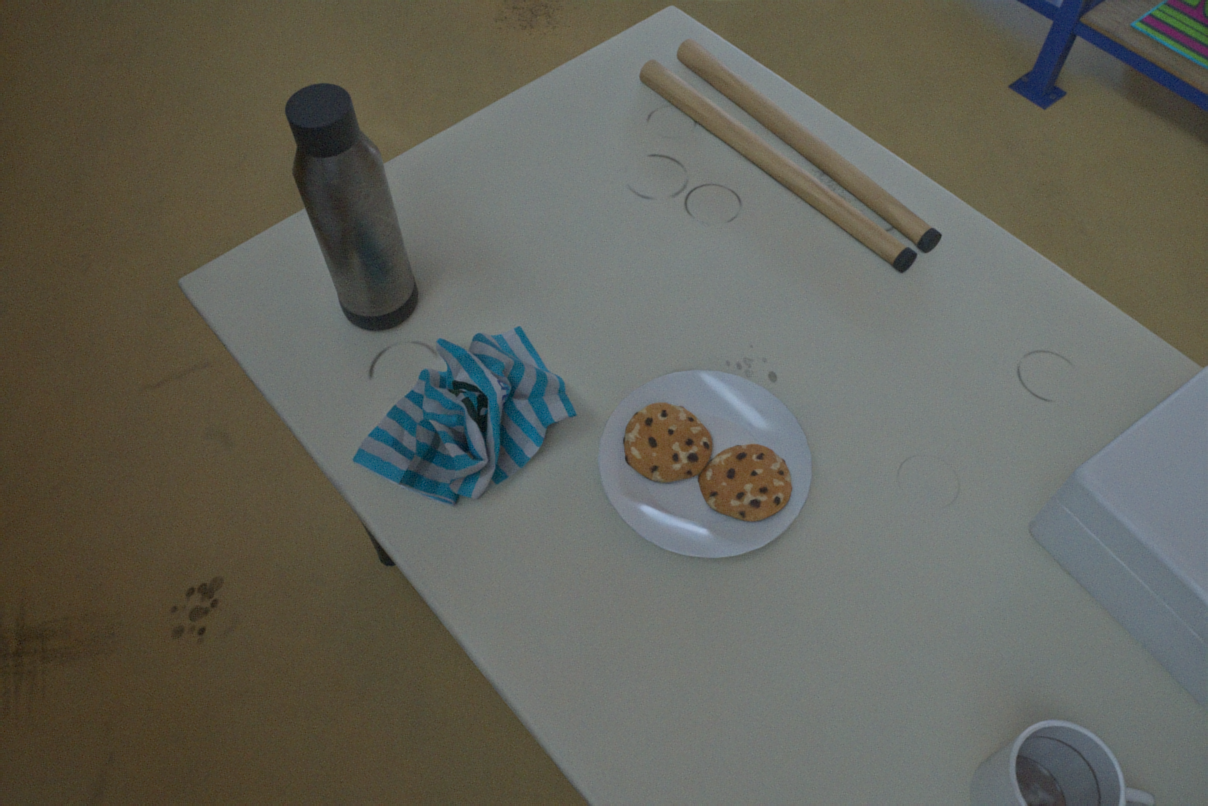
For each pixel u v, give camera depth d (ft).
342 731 4.868
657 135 3.764
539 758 4.790
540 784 4.721
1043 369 3.136
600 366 3.157
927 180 3.618
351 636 5.145
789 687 2.573
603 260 3.409
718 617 2.683
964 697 2.552
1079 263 6.548
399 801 4.680
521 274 3.377
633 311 3.282
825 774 2.448
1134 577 2.503
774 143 3.734
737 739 2.499
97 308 6.405
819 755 2.474
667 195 3.583
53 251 6.694
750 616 2.684
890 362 3.156
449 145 3.743
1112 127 7.306
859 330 3.230
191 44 7.960
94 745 4.830
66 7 8.284
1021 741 2.185
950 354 3.172
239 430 5.865
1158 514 2.448
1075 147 7.183
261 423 5.892
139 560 5.394
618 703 2.554
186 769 4.765
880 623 2.668
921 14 8.091
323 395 3.104
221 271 3.399
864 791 2.424
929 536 2.812
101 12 8.232
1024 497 2.879
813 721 2.522
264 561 5.387
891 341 3.204
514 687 2.580
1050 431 3.005
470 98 7.531
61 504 5.593
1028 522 2.833
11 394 6.027
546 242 3.459
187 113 7.478
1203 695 2.492
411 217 3.533
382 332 3.242
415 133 7.315
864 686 2.572
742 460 2.898
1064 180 6.990
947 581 2.734
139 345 6.230
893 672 2.592
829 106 7.446
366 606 5.238
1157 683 2.563
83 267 6.608
